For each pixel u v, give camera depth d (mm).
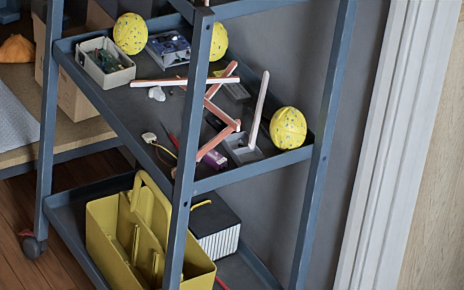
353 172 2578
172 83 2686
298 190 2754
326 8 2560
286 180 2787
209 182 2431
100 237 2739
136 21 2740
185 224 2401
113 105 2616
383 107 2447
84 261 2771
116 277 2705
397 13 2359
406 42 2361
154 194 2668
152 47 2804
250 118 2665
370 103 2494
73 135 3060
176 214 2384
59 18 2704
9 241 3043
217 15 2241
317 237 2725
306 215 2638
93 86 2659
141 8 3199
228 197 3004
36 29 3135
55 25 2706
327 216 2681
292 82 2704
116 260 2686
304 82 2667
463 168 2874
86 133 3076
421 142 2526
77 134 3066
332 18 2549
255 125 2588
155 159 2492
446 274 3041
